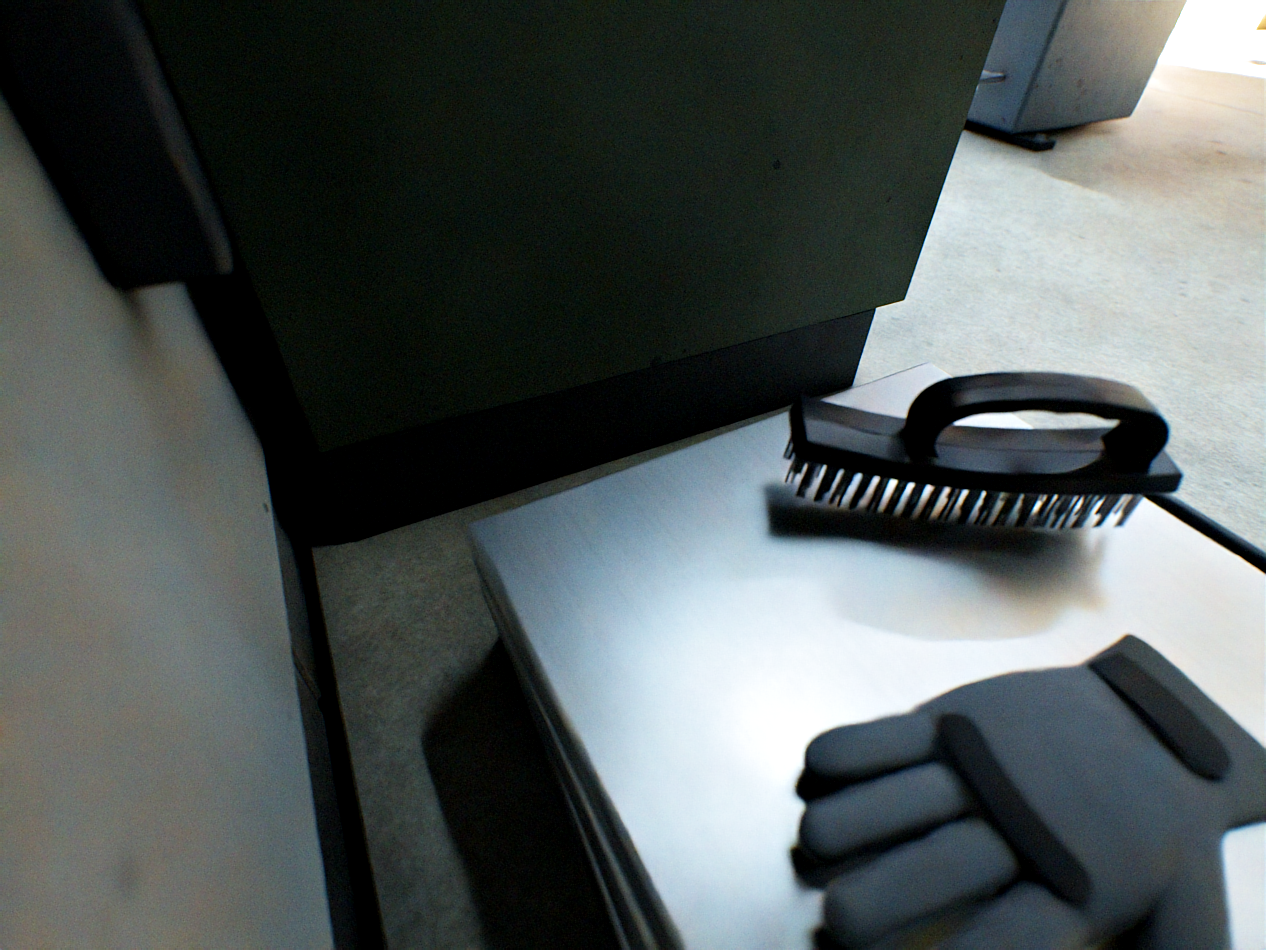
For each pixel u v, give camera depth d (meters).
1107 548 0.367
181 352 0.327
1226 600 0.343
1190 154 1.505
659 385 0.601
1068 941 0.212
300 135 0.354
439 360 0.479
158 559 0.209
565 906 0.359
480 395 0.515
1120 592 0.344
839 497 0.391
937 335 0.842
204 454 0.308
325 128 0.357
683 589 0.336
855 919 0.212
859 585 0.341
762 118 0.479
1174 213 1.210
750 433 0.434
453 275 0.443
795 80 0.473
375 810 0.392
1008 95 1.471
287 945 0.212
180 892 0.155
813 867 0.242
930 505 0.384
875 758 0.253
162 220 0.242
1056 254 1.049
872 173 0.562
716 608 0.327
